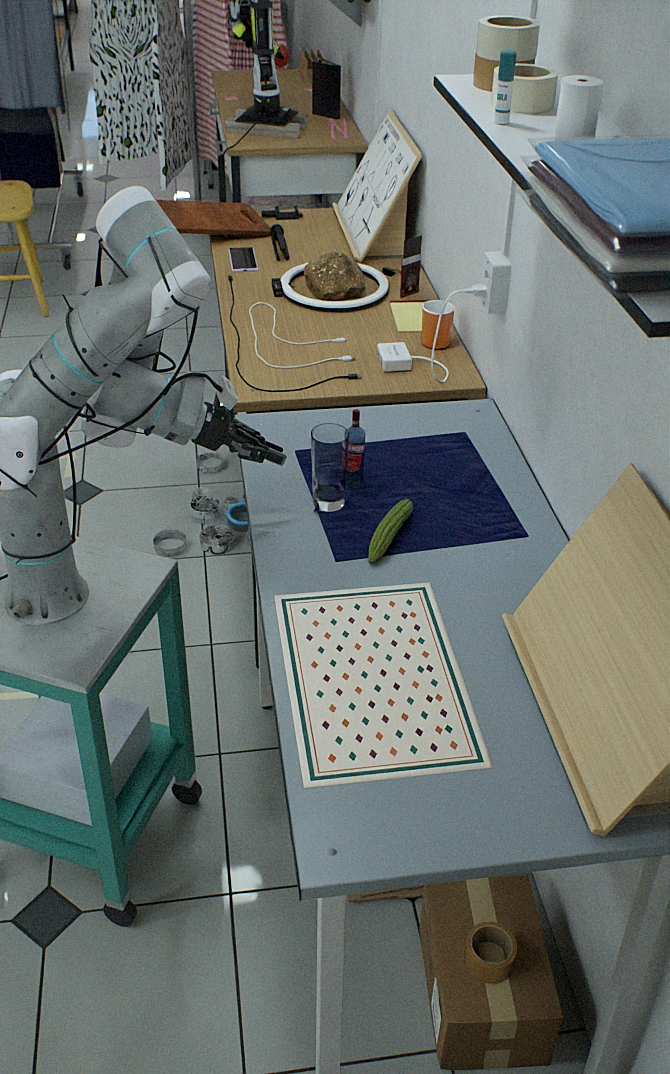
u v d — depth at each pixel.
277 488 2.057
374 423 2.262
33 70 4.705
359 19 3.609
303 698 1.603
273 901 2.266
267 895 2.278
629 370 1.632
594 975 1.983
